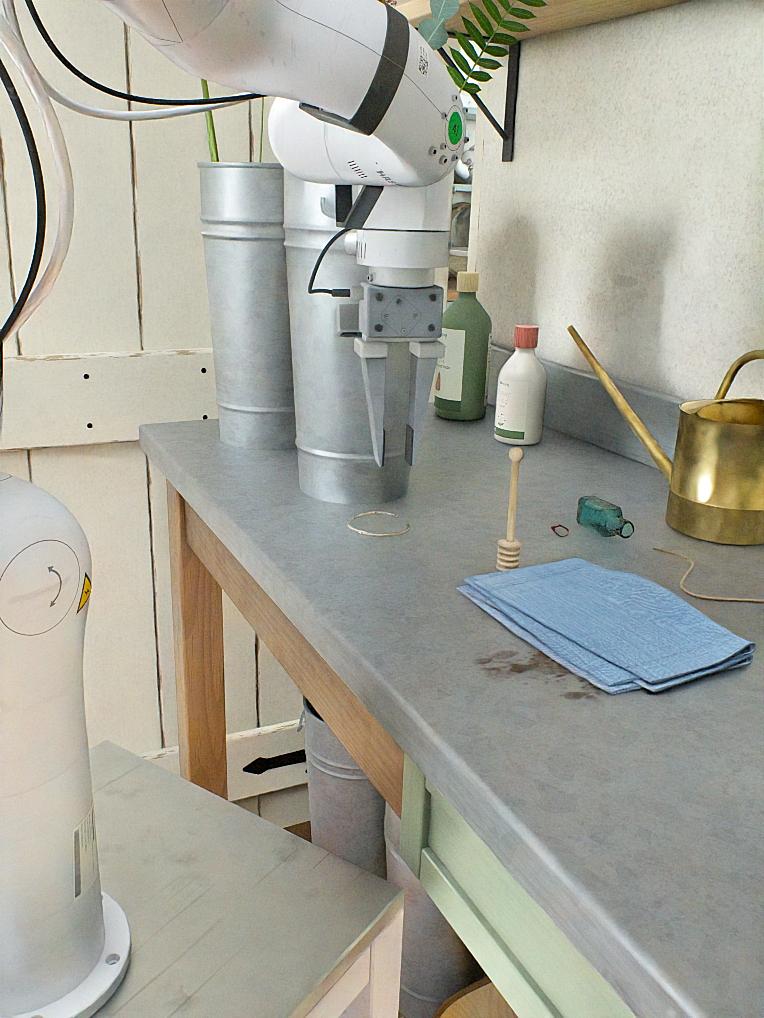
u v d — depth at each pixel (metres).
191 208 1.288
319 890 0.622
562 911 0.442
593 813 0.483
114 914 0.582
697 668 0.617
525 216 1.326
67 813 0.494
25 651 0.443
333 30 0.519
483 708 0.580
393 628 0.684
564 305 1.269
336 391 0.914
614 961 0.409
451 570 0.794
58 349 1.271
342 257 0.863
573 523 0.920
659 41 1.054
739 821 0.480
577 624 0.676
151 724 1.513
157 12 0.474
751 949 0.396
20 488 0.446
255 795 1.626
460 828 0.586
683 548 0.862
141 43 1.197
